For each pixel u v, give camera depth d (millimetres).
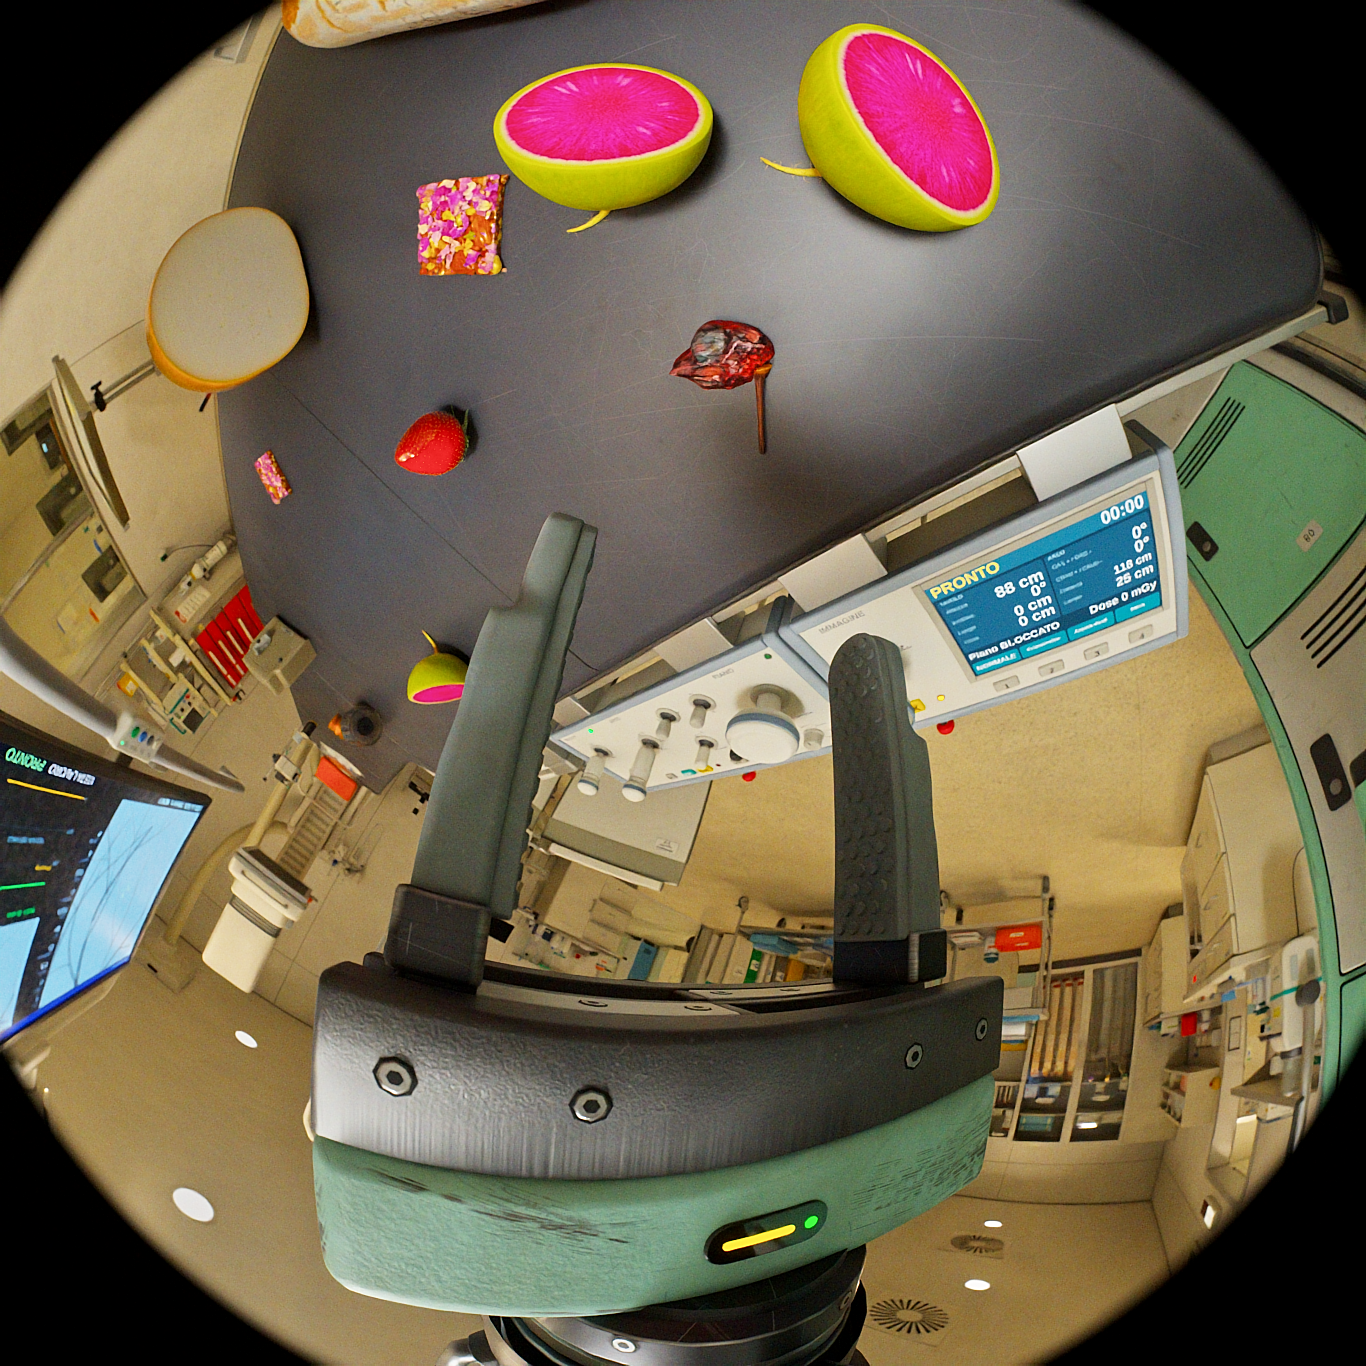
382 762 1158
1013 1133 2207
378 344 219
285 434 307
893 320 145
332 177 117
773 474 225
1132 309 86
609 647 381
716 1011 55
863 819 94
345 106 76
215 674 2051
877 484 208
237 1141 632
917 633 346
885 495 211
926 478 196
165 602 1763
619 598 333
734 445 219
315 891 2896
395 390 247
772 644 400
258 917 1289
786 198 119
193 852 2194
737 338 162
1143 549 206
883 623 350
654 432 228
